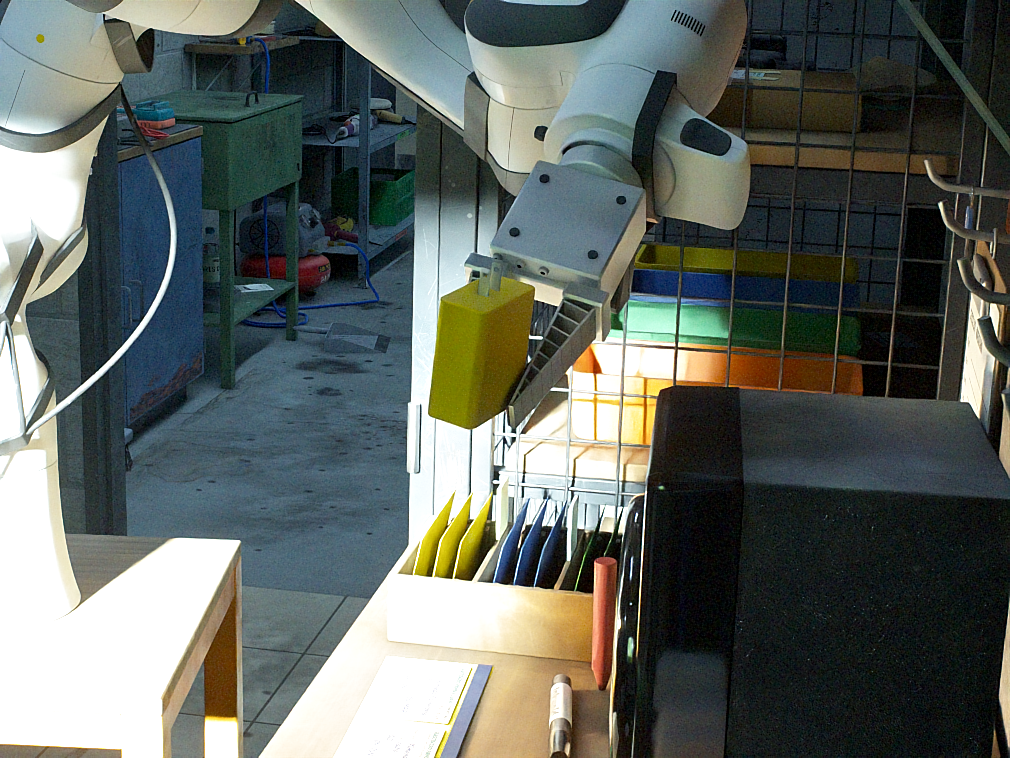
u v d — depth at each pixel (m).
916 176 1.605
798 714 1.040
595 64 1.100
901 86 2.111
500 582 1.578
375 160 9.512
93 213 3.859
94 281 3.893
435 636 1.526
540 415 1.885
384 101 7.556
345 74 8.400
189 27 1.412
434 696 1.423
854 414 1.151
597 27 1.110
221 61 6.706
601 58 1.104
